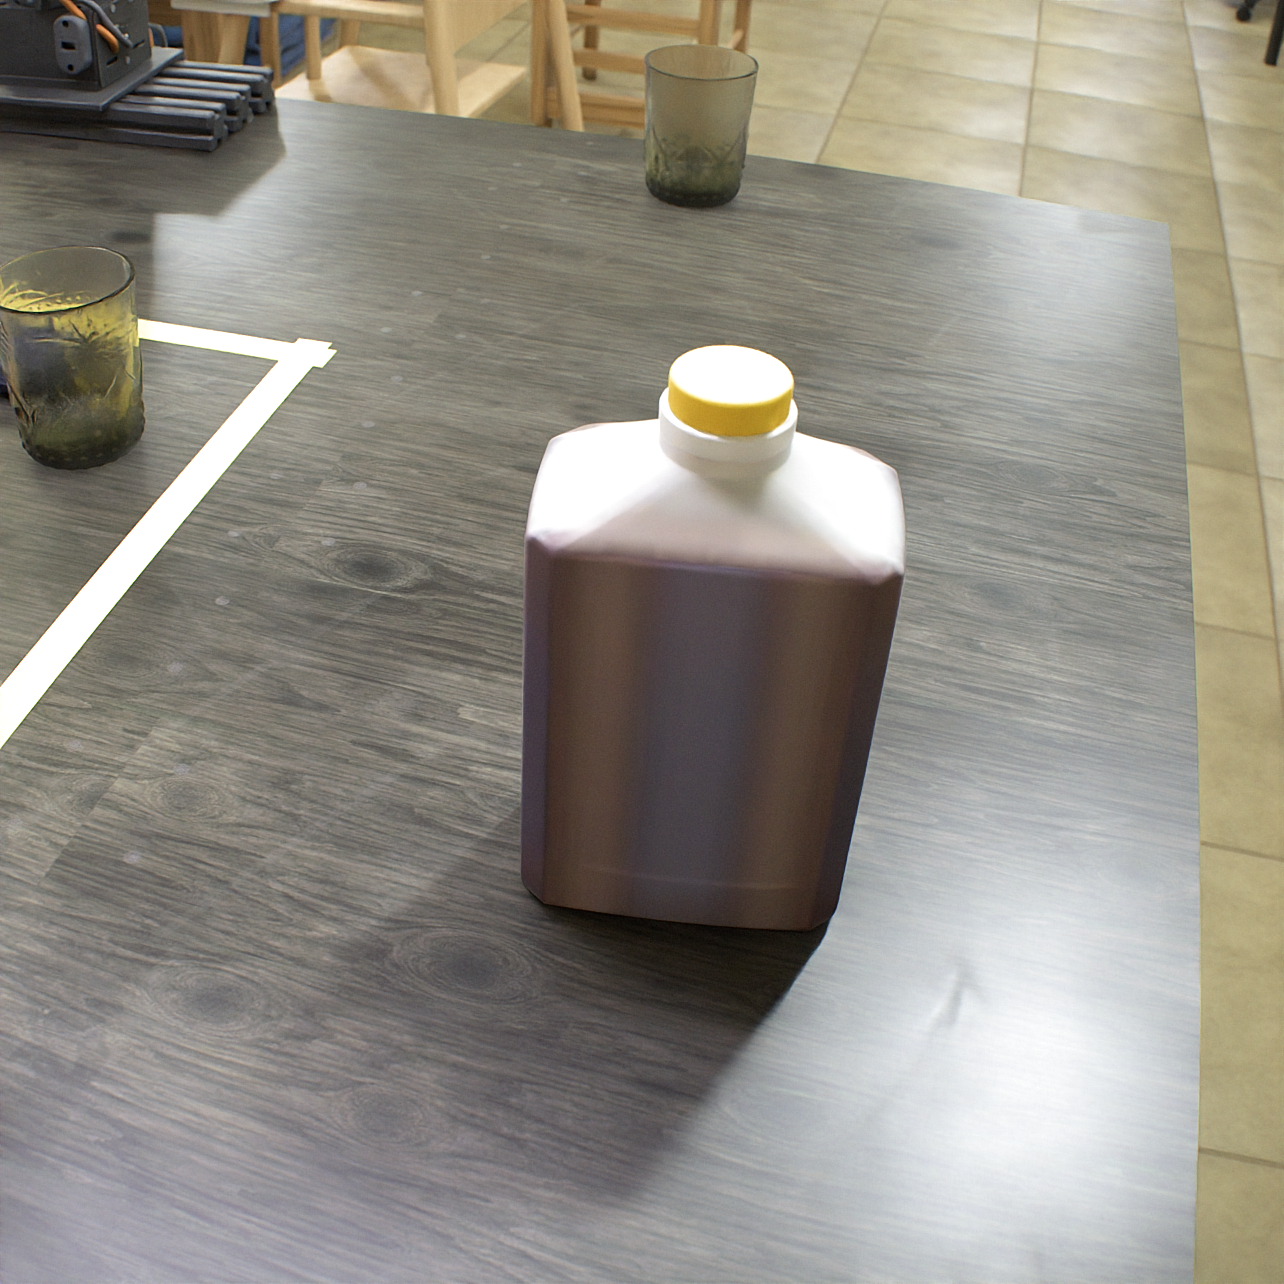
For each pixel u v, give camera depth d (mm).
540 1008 567
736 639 506
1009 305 1013
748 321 981
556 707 535
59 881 606
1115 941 596
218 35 2730
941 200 1145
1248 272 3144
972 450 871
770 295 1010
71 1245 484
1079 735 688
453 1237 493
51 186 1134
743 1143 524
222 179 1143
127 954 580
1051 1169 516
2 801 639
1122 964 587
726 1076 545
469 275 1021
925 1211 503
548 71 3467
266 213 1095
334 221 1085
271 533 791
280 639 726
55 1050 544
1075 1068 549
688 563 492
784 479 497
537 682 535
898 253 1068
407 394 901
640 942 592
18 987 565
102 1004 561
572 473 521
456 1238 493
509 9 2183
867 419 893
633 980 578
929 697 706
